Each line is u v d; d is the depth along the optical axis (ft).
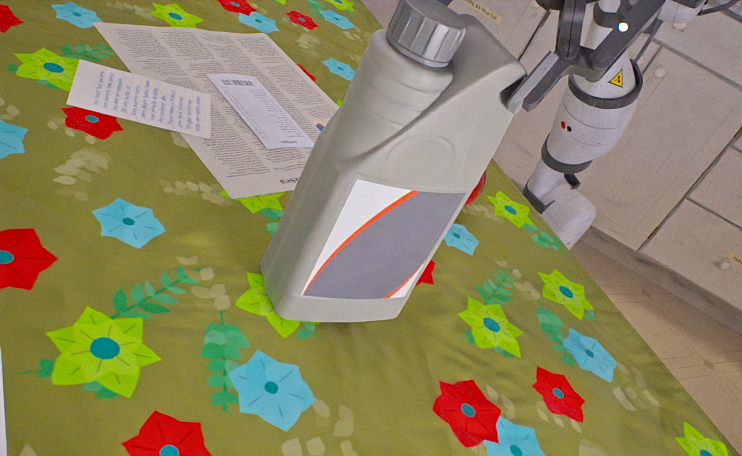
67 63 1.960
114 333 1.309
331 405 1.400
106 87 1.947
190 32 2.430
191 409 1.252
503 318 1.904
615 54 1.249
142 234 1.551
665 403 1.920
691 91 6.500
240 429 1.264
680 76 6.480
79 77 1.928
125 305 1.373
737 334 7.738
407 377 1.559
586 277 2.299
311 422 1.345
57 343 1.239
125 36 2.224
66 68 1.938
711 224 7.021
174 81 2.135
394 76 1.209
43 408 1.133
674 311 7.514
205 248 1.605
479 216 2.310
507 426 1.575
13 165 1.545
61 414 1.138
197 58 2.307
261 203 1.837
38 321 1.258
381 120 1.255
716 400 6.461
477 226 2.250
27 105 1.734
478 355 1.730
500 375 1.706
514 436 1.559
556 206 3.309
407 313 1.739
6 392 1.127
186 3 2.634
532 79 1.266
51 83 1.851
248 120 2.130
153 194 1.675
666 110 6.648
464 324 1.806
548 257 2.293
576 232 3.328
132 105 1.933
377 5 11.591
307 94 2.462
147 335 1.339
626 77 2.671
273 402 1.344
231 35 2.577
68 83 1.885
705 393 6.474
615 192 7.179
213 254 1.600
